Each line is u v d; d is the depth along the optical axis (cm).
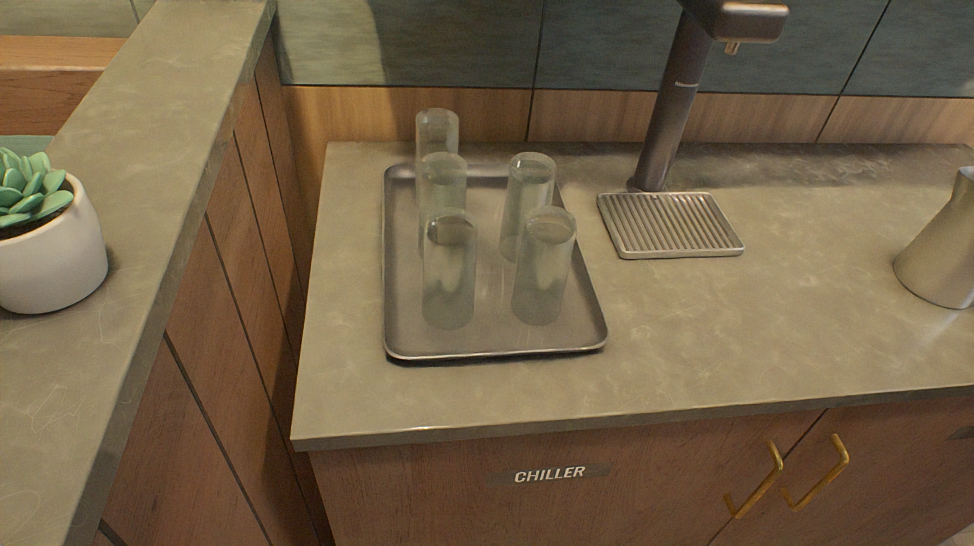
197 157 51.4
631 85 101.5
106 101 56.7
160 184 48.2
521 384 67.7
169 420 44.8
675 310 78.5
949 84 110.7
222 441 57.1
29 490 29.5
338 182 92.3
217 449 55.5
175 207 46.3
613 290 80.3
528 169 97.2
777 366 73.0
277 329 83.6
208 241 55.5
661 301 79.5
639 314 77.4
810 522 105.1
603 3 90.7
